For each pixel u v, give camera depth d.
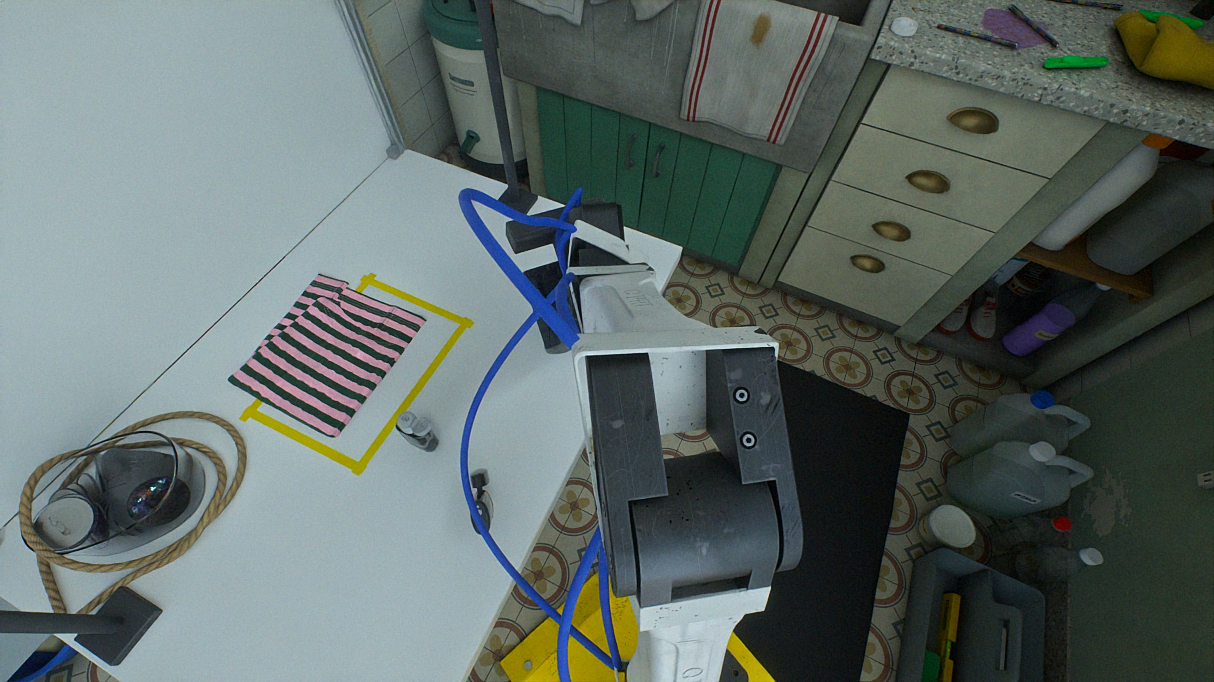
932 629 1.247
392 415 0.694
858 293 1.595
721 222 1.607
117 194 0.588
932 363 1.641
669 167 1.528
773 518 0.227
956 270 1.377
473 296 0.800
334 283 0.802
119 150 0.573
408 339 0.753
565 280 0.359
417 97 1.867
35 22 0.476
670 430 0.272
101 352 0.636
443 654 0.553
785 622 1.249
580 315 0.449
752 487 0.232
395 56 1.700
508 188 0.867
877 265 1.463
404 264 0.830
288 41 0.702
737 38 1.104
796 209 1.471
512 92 1.714
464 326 0.770
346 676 0.541
